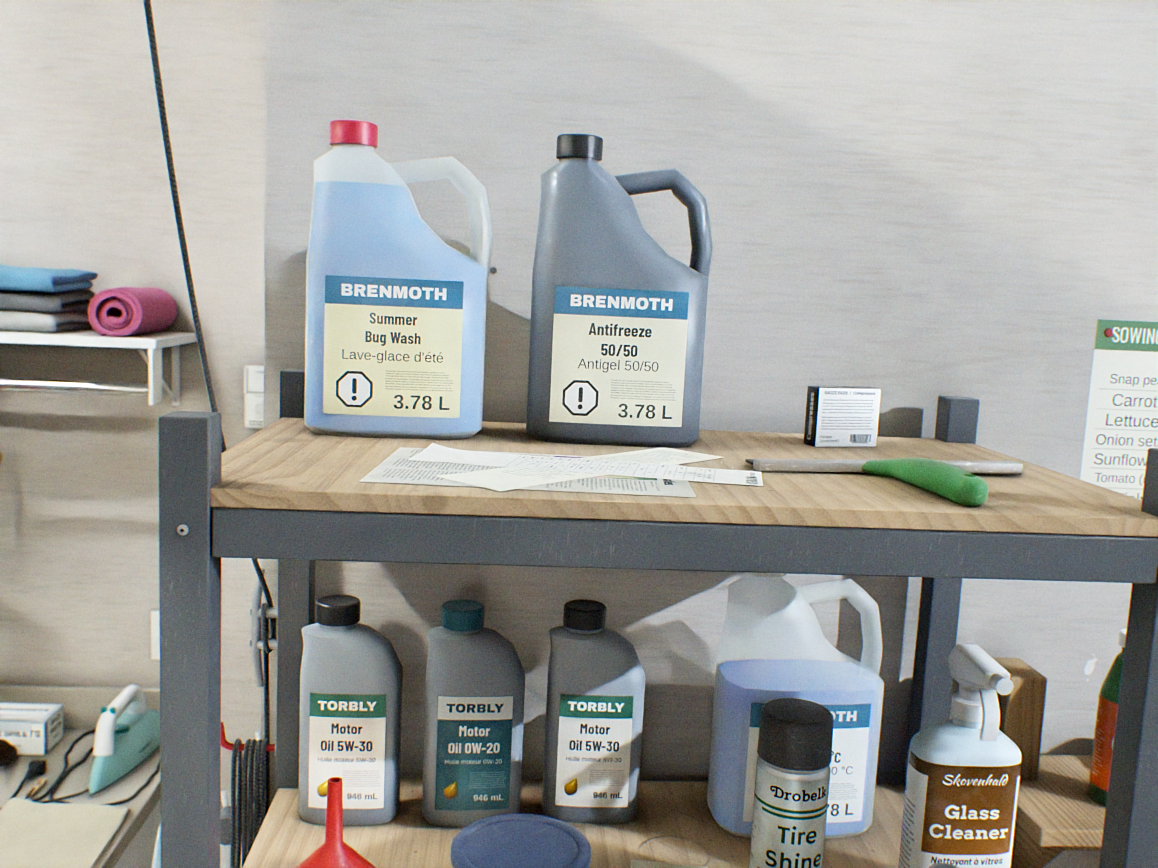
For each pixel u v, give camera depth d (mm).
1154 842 851
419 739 1292
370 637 1133
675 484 863
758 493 845
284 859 1073
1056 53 1234
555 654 1158
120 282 2334
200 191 2320
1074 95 1242
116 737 2199
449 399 1051
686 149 1219
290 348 1219
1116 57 1239
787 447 1118
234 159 2316
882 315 1261
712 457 1016
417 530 777
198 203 2323
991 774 1004
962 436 1222
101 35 2263
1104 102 1245
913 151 1237
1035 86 1237
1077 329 1279
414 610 1270
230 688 2472
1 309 2086
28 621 2419
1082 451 1300
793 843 972
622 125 1211
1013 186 1251
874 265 1252
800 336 1257
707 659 1303
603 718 1156
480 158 1205
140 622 2437
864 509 801
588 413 1059
